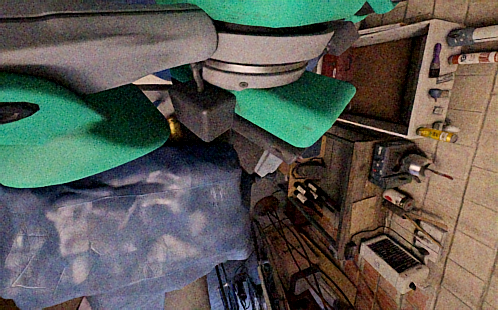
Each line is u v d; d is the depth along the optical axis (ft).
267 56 0.175
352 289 4.520
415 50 3.351
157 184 1.436
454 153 2.882
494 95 2.515
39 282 1.181
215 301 5.758
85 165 0.169
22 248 1.193
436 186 3.085
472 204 2.707
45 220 1.221
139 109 0.257
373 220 3.625
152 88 4.166
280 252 5.297
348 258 3.398
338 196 4.982
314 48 0.186
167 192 1.405
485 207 2.593
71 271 1.223
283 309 3.444
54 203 1.248
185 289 4.001
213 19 0.165
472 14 2.700
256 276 6.153
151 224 1.395
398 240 3.623
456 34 2.507
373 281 4.093
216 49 0.182
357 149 3.176
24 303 1.193
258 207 5.597
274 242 5.621
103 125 0.175
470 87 2.721
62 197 1.284
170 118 1.933
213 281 5.606
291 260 5.066
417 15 3.320
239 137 5.091
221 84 0.247
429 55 2.559
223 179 1.556
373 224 3.648
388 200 3.503
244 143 5.174
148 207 1.364
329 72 4.364
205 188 1.517
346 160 4.740
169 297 3.958
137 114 0.239
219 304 5.830
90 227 1.288
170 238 1.467
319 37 0.175
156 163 1.497
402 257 3.244
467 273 2.757
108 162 0.182
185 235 1.454
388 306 3.801
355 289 4.454
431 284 3.151
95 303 4.541
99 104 0.192
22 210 1.219
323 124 0.183
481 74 2.622
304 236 5.911
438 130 2.552
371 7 1.199
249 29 0.175
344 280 4.702
